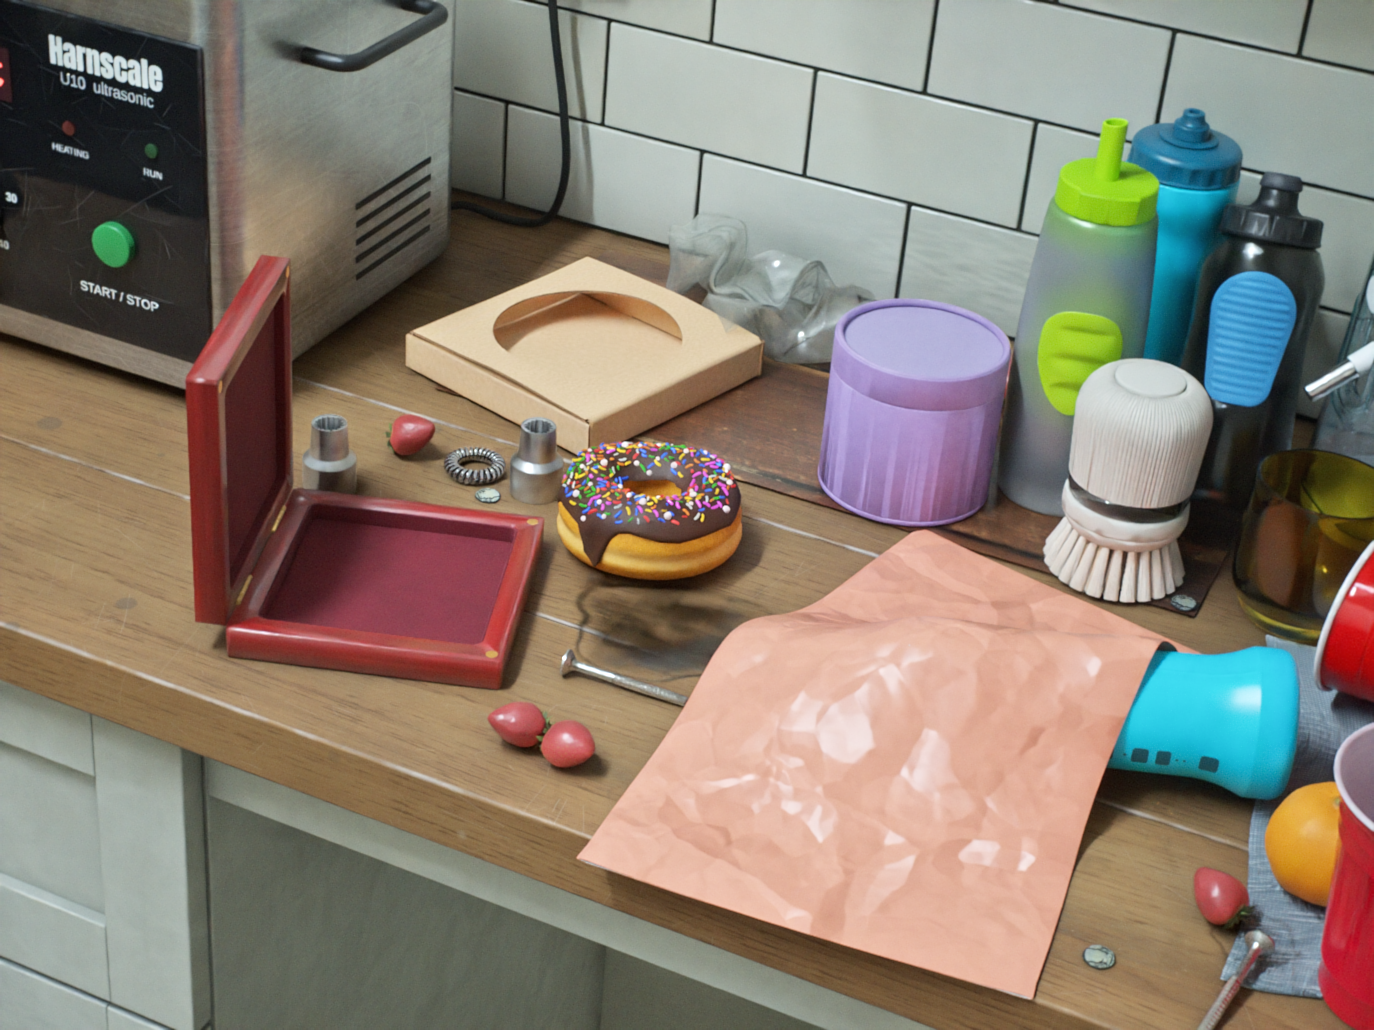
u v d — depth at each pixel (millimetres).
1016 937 1044
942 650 1123
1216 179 1341
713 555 1266
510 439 1393
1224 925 1066
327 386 1431
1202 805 1141
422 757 1127
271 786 1222
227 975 1328
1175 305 1382
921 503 1329
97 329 1388
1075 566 1295
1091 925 1059
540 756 1134
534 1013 1832
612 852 1074
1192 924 1065
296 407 1406
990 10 1452
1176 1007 1018
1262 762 1104
